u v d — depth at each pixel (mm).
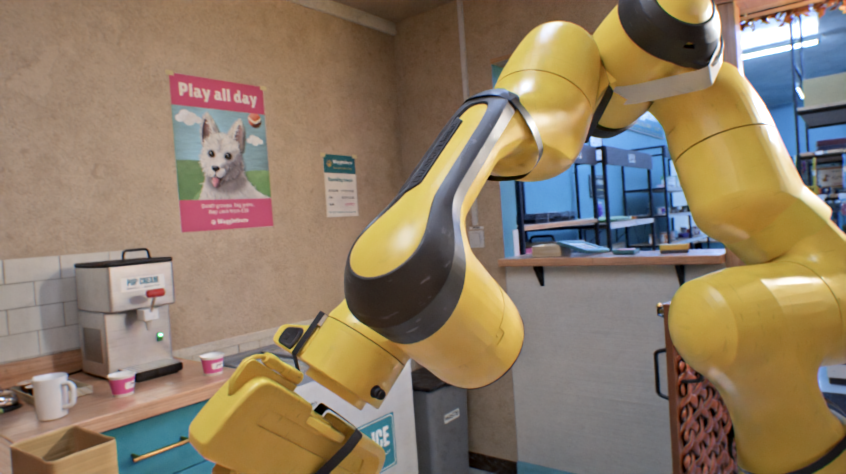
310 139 2589
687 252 2278
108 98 1888
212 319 2156
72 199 1786
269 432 459
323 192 2638
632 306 2371
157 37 2032
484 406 2859
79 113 1814
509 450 2782
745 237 600
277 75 2455
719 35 609
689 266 2223
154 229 1994
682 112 626
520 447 2743
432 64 2941
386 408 2072
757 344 501
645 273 2330
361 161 2848
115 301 1582
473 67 2788
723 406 1642
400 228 409
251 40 2355
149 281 1661
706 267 2185
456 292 402
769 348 502
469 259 423
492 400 2828
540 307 2636
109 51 1897
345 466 531
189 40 2132
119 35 1925
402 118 3085
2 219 1635
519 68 575
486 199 2785
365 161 2872
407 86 3052
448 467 2663
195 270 2111
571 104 550
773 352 503
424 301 387
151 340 1707
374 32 2970
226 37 2261
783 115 12517
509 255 2776
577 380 2541
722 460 1592
